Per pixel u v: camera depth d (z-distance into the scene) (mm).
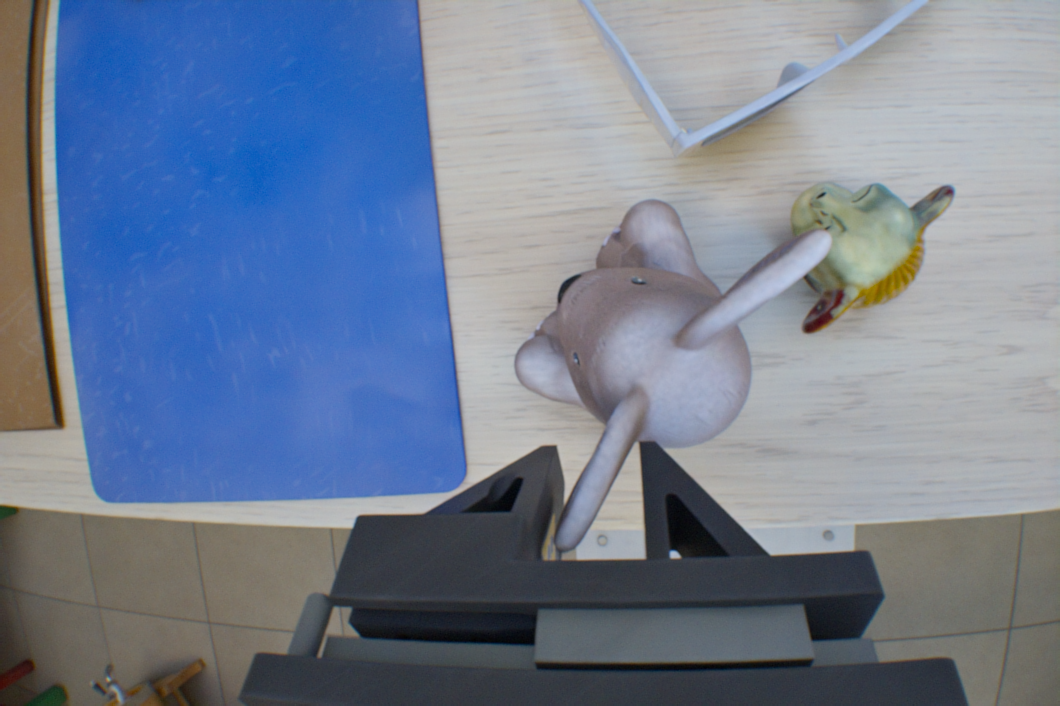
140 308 286
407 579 91
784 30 240
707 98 246
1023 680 957
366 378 272
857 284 198
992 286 236
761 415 253
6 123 287
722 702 70
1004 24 226
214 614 1163
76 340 293
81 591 1213
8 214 290
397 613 97
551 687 75
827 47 238
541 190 258
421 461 271
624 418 125
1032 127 228
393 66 260
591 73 252
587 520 116
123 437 293
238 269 277
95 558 1198
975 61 230
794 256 105
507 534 94
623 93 251
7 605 1260
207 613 1168
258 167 272
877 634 990
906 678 67
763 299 111
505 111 258
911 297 241
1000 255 235
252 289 277
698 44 245
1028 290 234
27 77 286
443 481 271
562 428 265
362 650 90
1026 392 237
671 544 140
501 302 264
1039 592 945
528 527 104
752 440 254
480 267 264
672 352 136
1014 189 232
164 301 284
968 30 229
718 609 82
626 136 252
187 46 273
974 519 954
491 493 122
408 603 89
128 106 280
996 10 226
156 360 287
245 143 272
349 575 93
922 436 244
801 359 249
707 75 246
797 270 106
